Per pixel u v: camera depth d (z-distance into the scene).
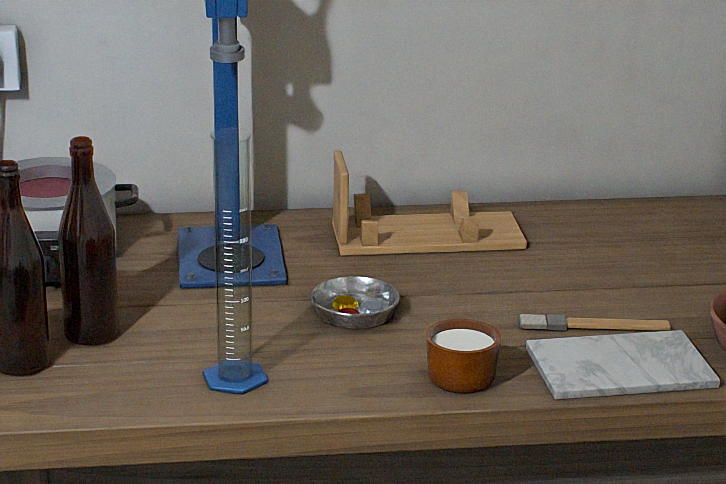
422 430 1.892
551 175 2.464
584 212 2.428
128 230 2.342
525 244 2.299
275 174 2.410
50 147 2.353
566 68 2.398
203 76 2.337
